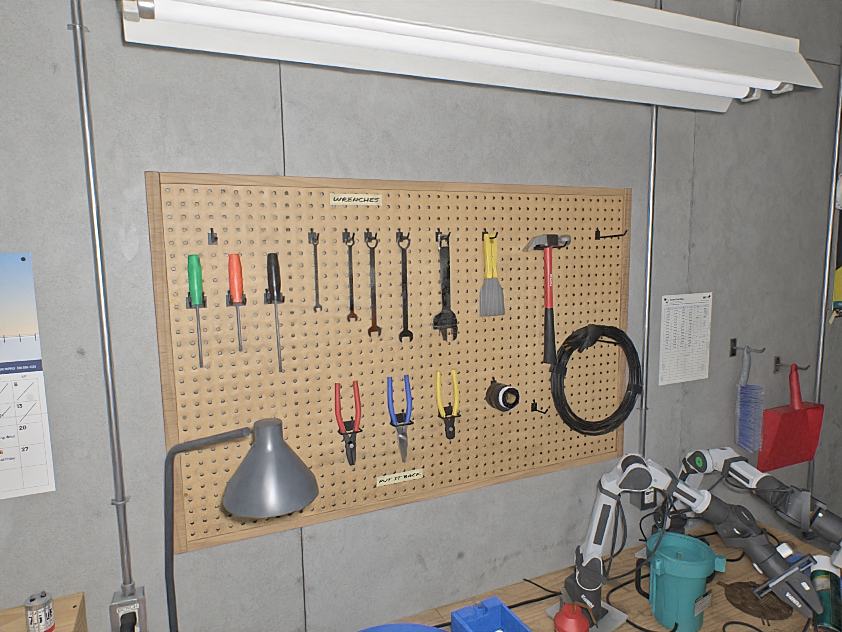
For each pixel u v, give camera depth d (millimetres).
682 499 1295
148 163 1069
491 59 915
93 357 1068
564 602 1414
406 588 1410
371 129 1240
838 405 2091
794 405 1849
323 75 1185
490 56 911
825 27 1823
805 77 1059
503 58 921
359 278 1241
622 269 1544
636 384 1563
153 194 1050
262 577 1253
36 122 990
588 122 1479
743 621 1377
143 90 1052
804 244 1903
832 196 1908
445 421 1340
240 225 1126
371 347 1272
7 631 991
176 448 992
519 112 1390
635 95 1138
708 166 1677
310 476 869
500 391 1349
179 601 1185
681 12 1567
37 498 1056
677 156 1621
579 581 1348
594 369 1550
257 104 1137
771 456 1875
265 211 1143
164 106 1069
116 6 1020
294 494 823
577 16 869
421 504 1401
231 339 1168
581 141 1476
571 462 1545
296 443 1225
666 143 1598
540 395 1483
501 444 1450
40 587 1075
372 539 1355
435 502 1417
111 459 1100
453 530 1449
